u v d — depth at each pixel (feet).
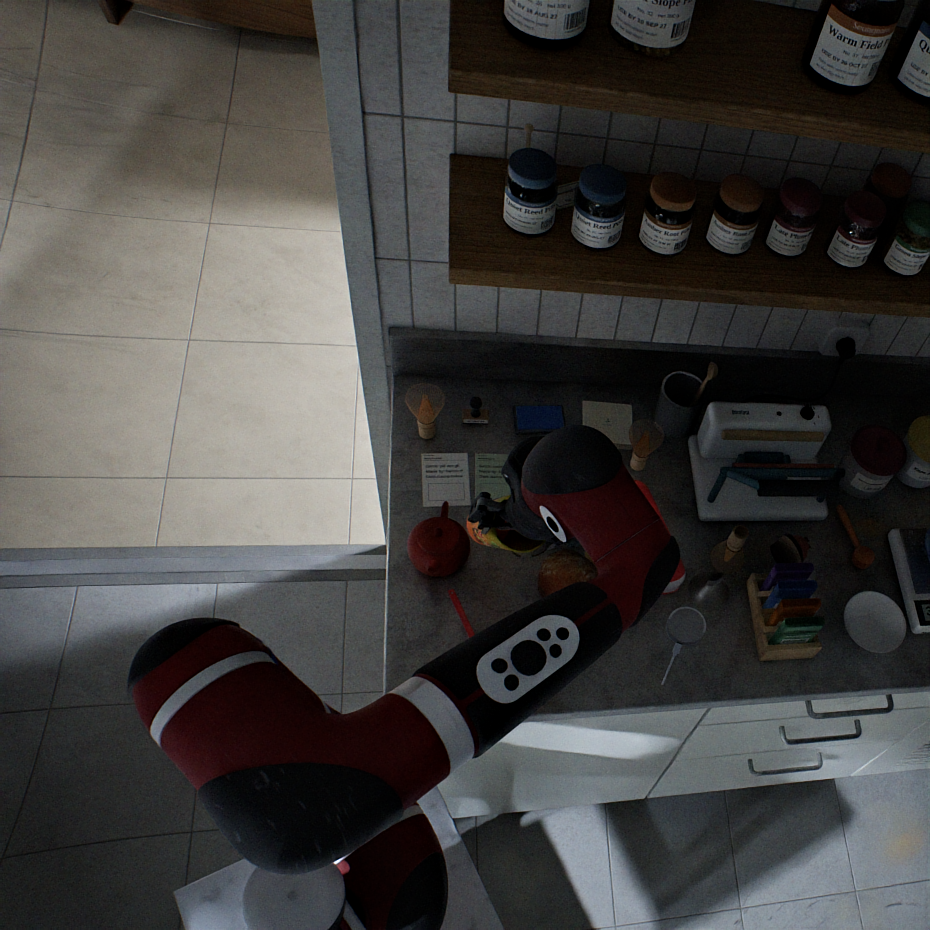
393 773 2.373
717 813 7.561
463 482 5.164
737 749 6.231
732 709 5.371
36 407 7.571
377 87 3.826
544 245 4.058
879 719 6.143
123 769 6.484
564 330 5.370
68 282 8.199
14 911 5.992
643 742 5.682
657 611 5.120
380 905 3.289
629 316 5.354
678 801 7.519
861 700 5.657
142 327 8.188
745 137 4.385
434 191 4.356
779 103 3.467
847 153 4.570
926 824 8.025
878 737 6.597
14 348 7.768
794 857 7.564
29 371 7.704
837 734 6.321
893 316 5.753
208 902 4.121
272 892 2.525
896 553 5.657
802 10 3.824
